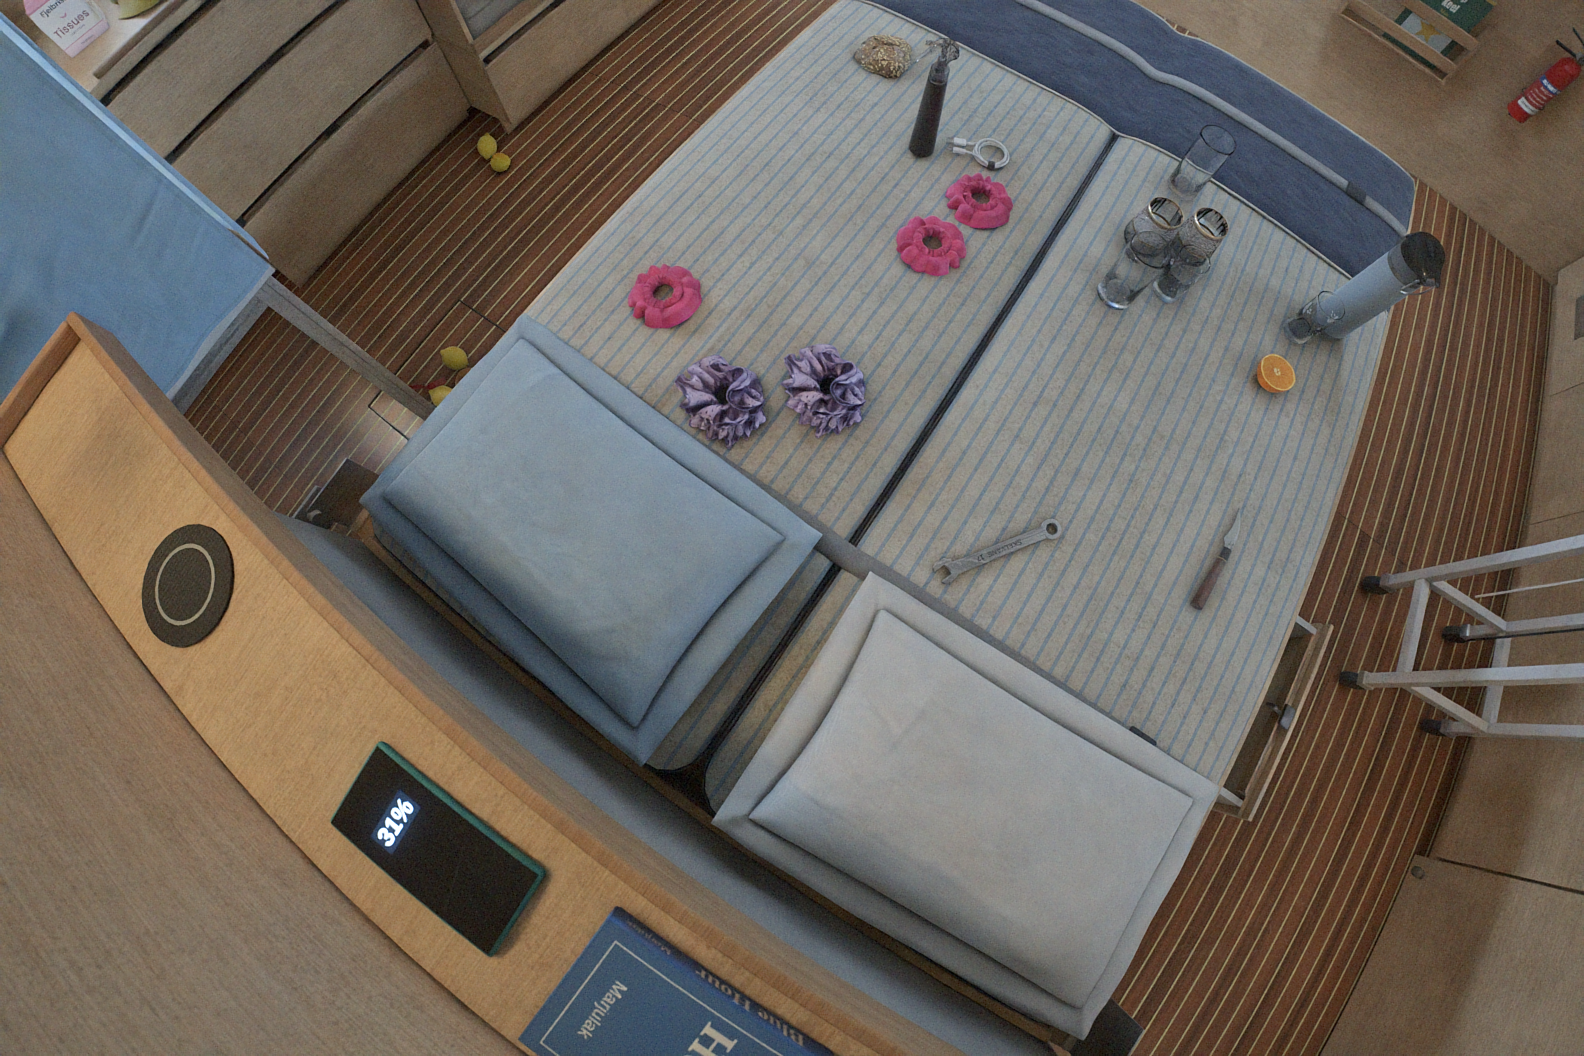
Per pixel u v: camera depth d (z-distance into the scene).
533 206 1.768
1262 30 1.832
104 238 0.576
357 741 0.392
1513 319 1.696
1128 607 0.901
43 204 0.498
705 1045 0.326
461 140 1.848
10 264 0.492
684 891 0.368
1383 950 1.183
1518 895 0.959
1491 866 1.062
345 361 1.049
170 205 0.625
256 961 0.270
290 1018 0.255
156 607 0.411
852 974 0.714
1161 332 1.021
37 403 0.464
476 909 0.356
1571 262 1.633
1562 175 1.469
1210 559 0.916
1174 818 0.742
